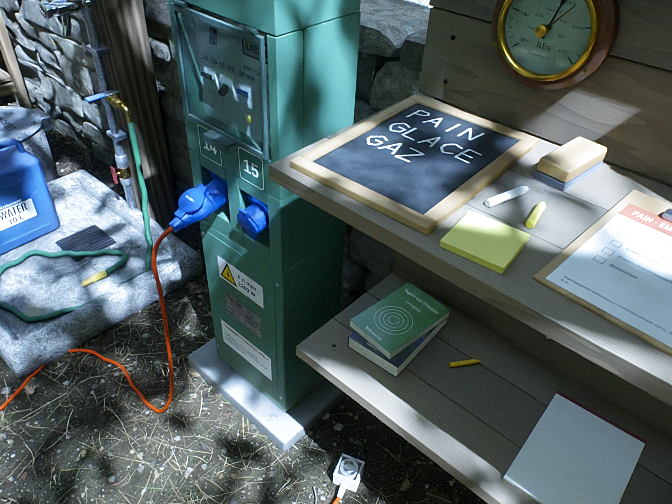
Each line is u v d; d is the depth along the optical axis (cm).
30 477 135.8
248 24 89.4
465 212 69.7
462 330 110.2
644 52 71.2
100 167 244.4
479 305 109.7
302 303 128.2
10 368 158.1
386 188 71.9
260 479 137.3
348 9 95.7
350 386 98.9
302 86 95.7
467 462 88.5
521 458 88.8
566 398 97.9
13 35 258.5
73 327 162.0
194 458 140.9
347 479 133.1
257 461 140.9
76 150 254.7
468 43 86.7
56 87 245.8
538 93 82.8
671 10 67.4
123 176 193.9
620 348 53.3
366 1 133.5
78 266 186.8
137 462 139.6
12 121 215.0
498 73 85.6
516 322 105.3
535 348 105.0
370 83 126.1
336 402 153.4
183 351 167.0
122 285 172.7
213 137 105.8
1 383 156.3
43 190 190.4
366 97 128.9
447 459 88.8
